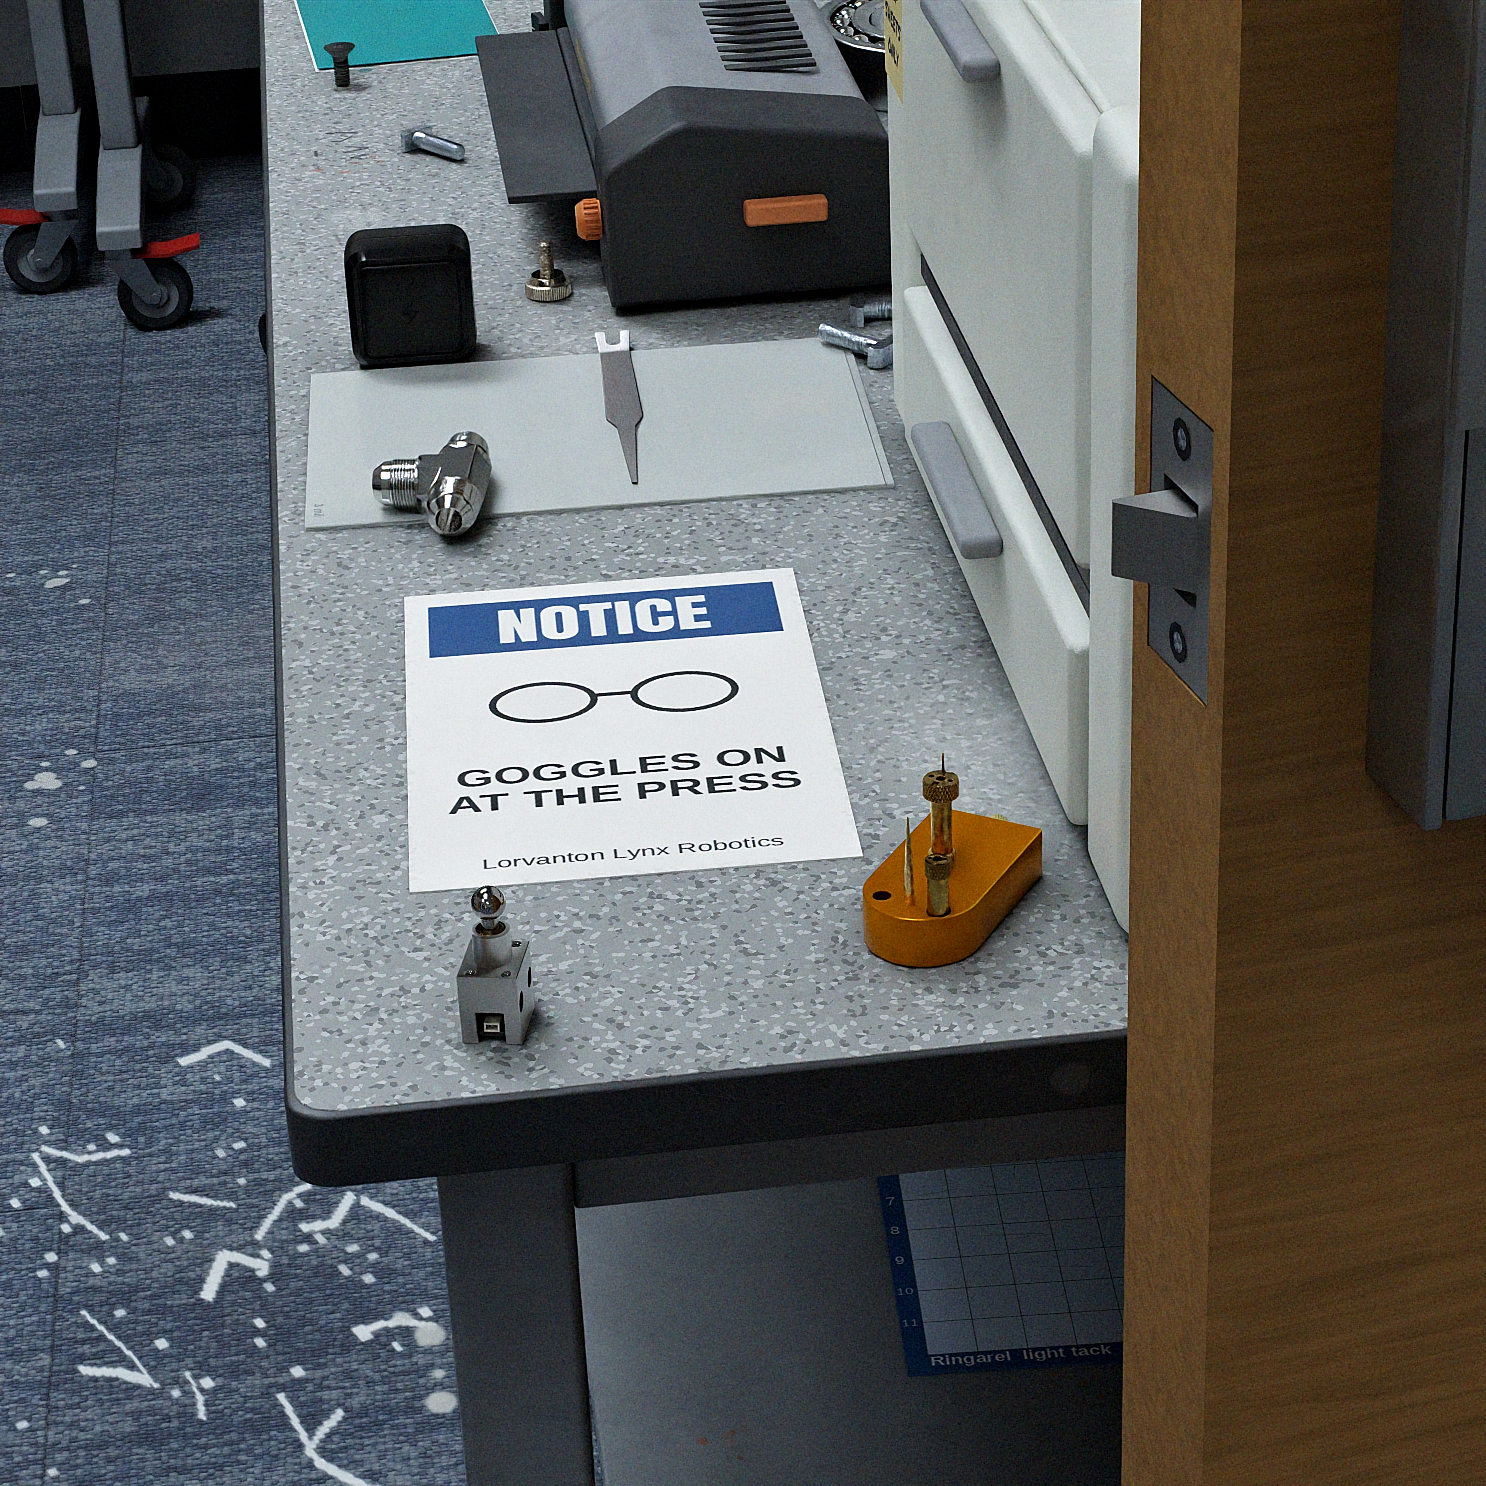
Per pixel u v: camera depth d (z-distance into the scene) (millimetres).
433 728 1185
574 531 1320
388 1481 1984
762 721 1180
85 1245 2192
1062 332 1023
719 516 1327
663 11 1625
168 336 3538
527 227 1613
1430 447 639
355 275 1445
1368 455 660
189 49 3963
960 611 1248
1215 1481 766
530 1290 1071
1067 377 1022
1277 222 633
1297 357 646
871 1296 1722
